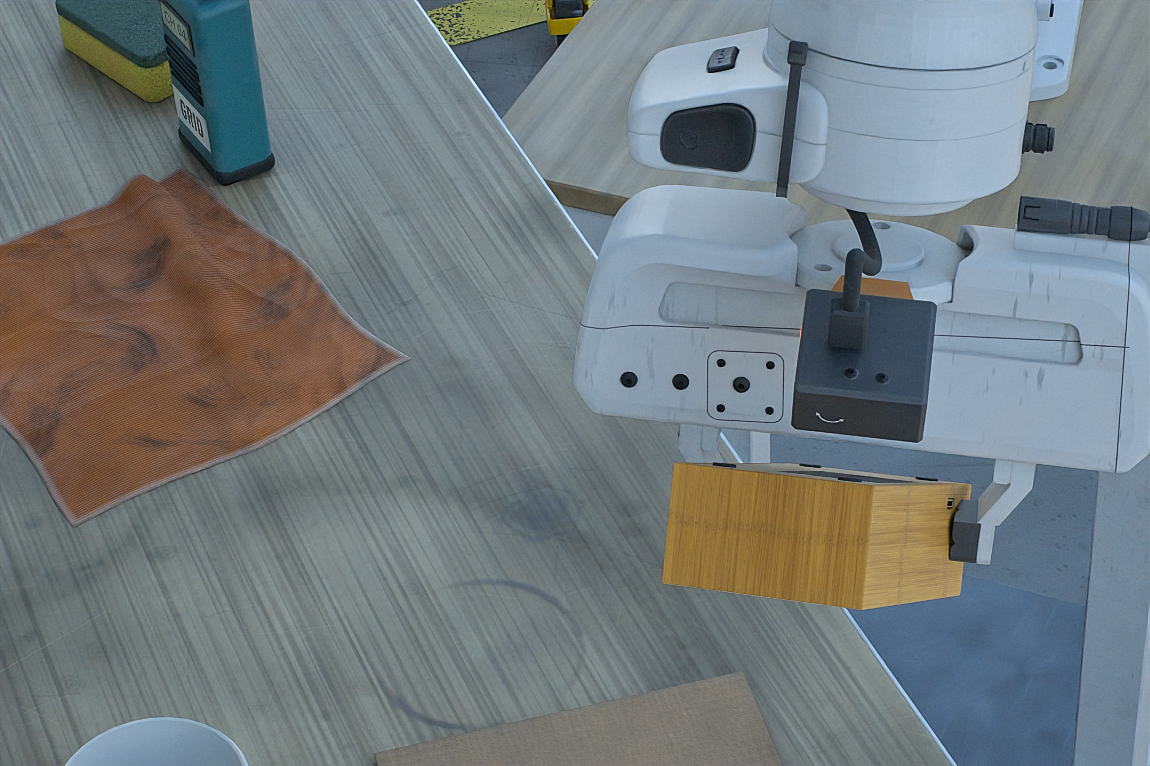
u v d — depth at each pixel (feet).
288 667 4.266
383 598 4.369
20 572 4.455
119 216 5.155
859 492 3.039
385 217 5.119
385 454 4.625
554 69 5.847
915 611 7.113
